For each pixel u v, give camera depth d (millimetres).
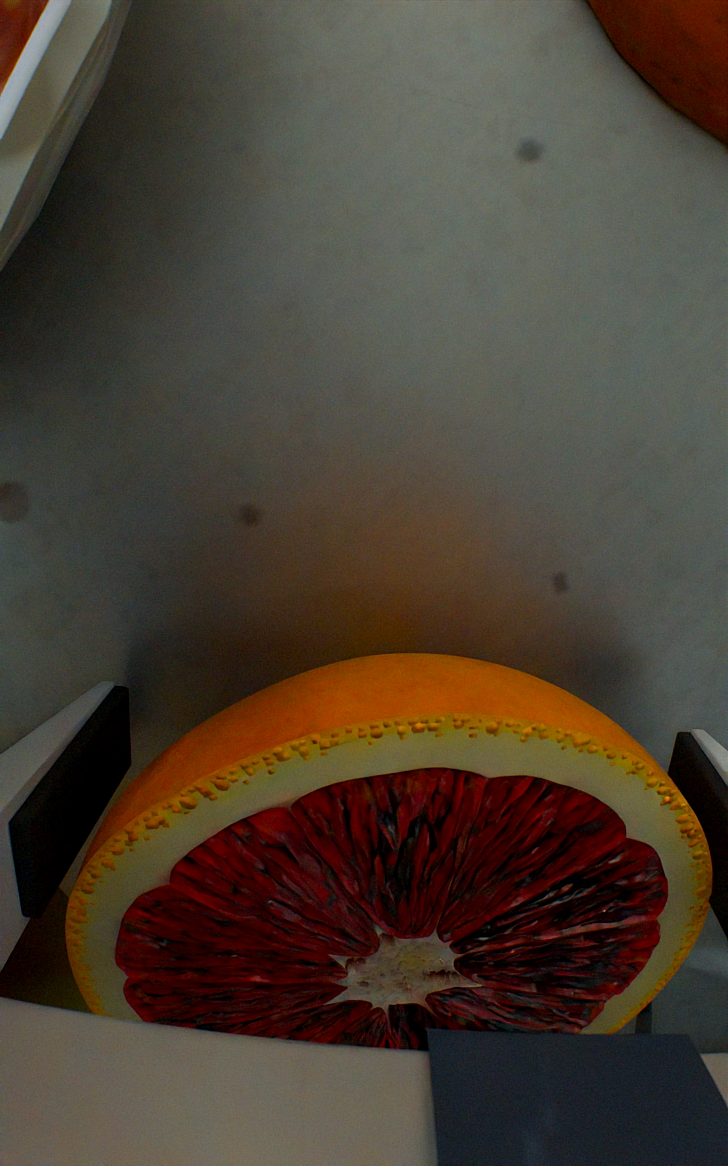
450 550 101
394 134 83
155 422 93
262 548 100
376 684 72
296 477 97
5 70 53
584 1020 94
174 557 99
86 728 89
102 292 87
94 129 80
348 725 66
